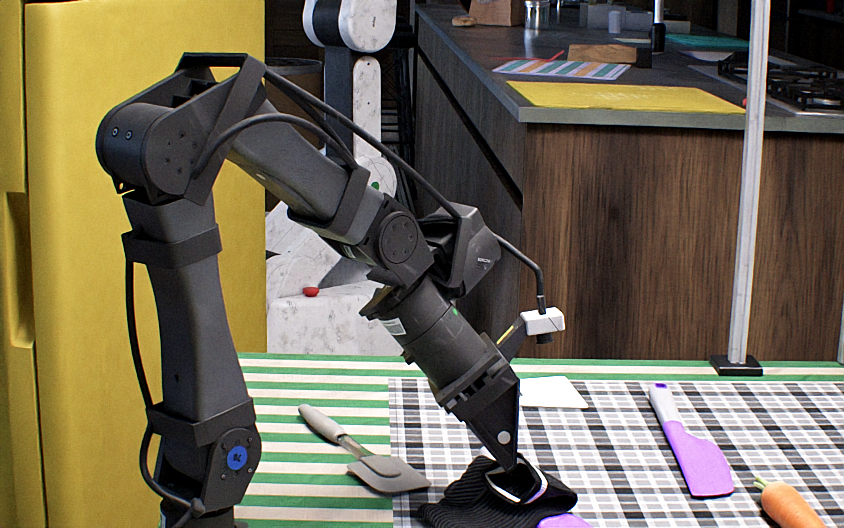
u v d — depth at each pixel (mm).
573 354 3114
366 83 3727
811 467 1545
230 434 1208
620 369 1890
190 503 1202
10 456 2156
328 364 1877
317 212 1252
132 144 1115
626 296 3092
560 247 3060
